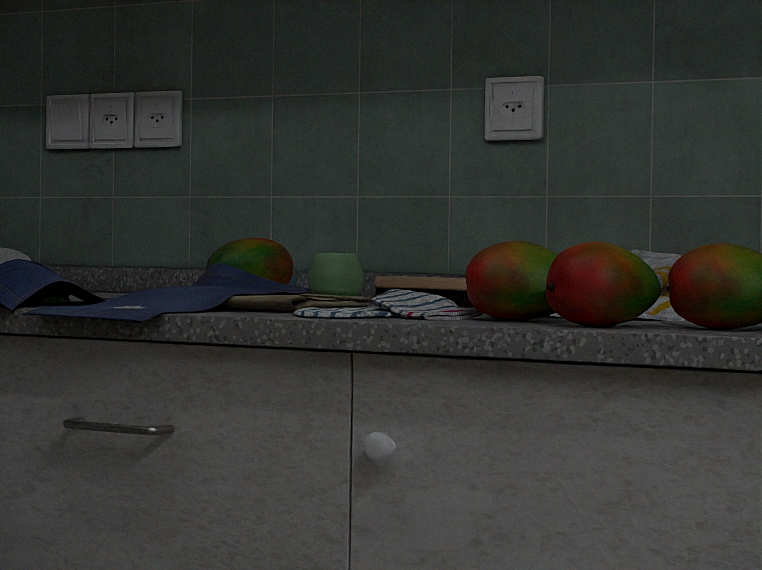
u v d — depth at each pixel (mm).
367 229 2505
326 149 2538
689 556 1646
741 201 2224
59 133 2782
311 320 1829
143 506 1974
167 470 1956
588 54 2328
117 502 1993
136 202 2716
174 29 2675
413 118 2464
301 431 1865
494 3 2398
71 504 2027
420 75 2458
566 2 2343
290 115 2569
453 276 2426
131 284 2712
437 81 2444
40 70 2811
